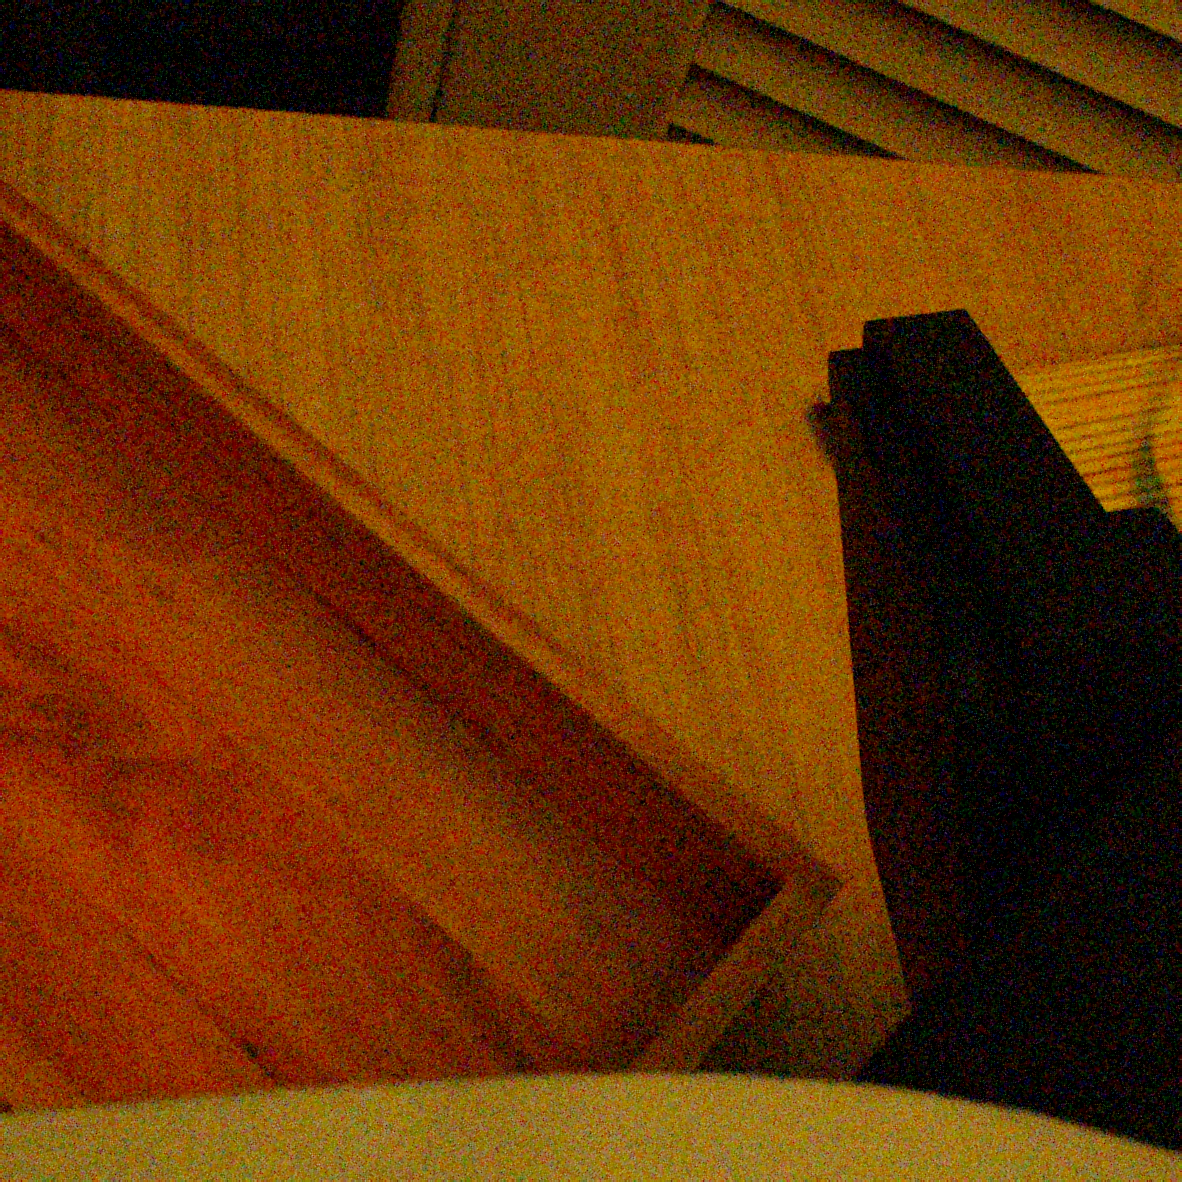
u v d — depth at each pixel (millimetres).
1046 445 70
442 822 407
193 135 529
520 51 775
